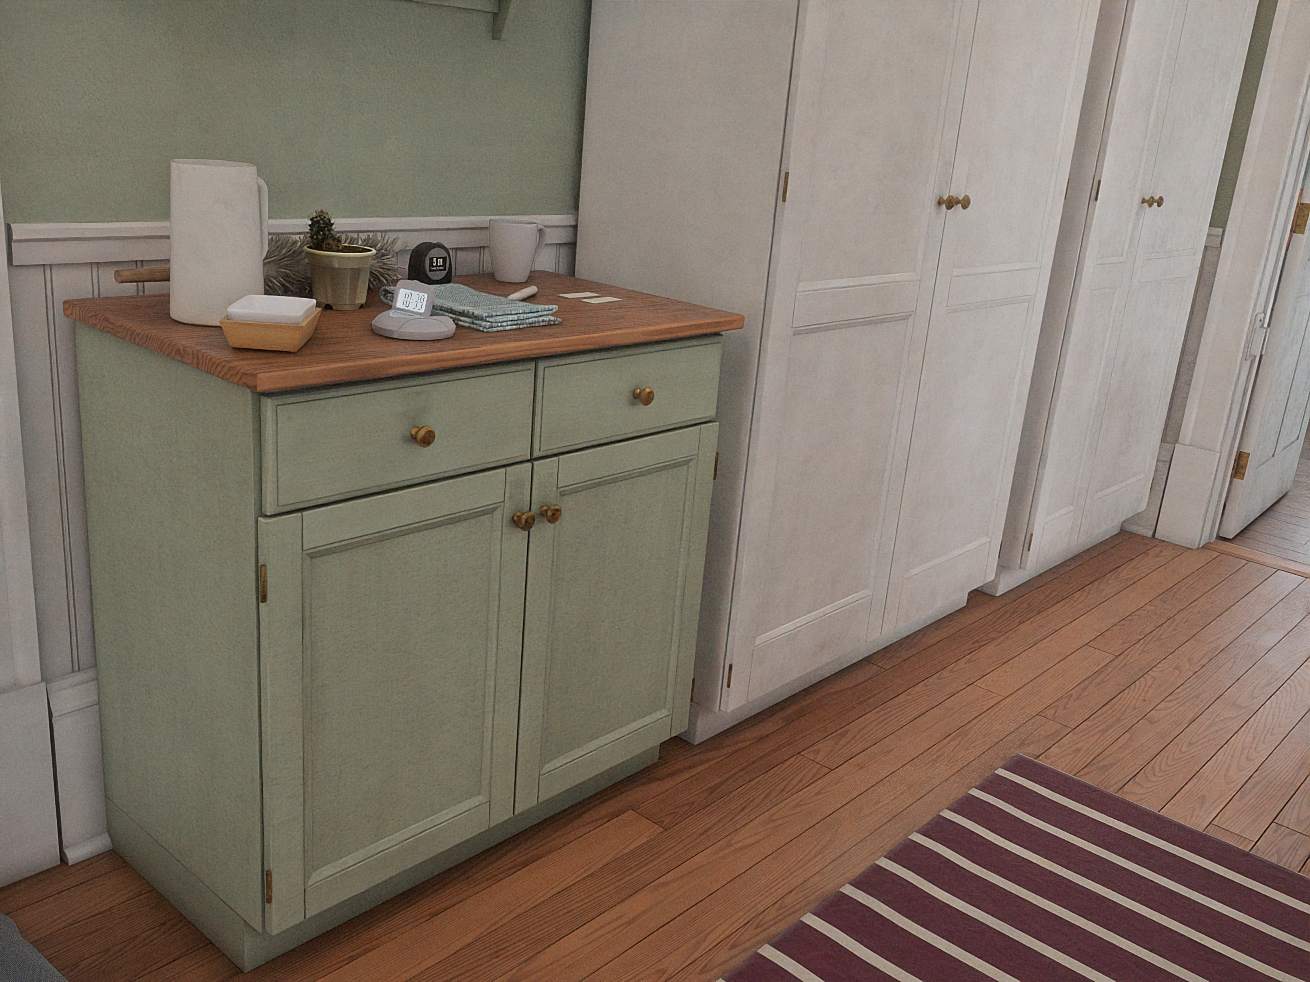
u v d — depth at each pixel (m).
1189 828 2.228
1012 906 1.966
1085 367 3.152
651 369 1.886
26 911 1.765
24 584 1.718
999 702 2.673
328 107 1.899
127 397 1.601
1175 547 3.799
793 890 1.967
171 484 1.563
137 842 1.848
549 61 2.208
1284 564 3.716
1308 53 3.358
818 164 2.070
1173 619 3.224
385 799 1.714
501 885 1.915
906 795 2.273
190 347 1.444
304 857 1.621
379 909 1.836
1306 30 3.353
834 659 2.721
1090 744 2.525
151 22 1.663
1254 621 3.262
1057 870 2.073
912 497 2.651
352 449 1.498
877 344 2.379
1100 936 1.912
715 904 1.916
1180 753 2.521
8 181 1.582
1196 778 2.427
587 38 2.261
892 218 2.295
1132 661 2.943
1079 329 3.035
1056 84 2.654
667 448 1.969
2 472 1.657
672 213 2.176
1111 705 2.706
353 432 1.493
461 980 1.706
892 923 1.897
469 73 2.082
